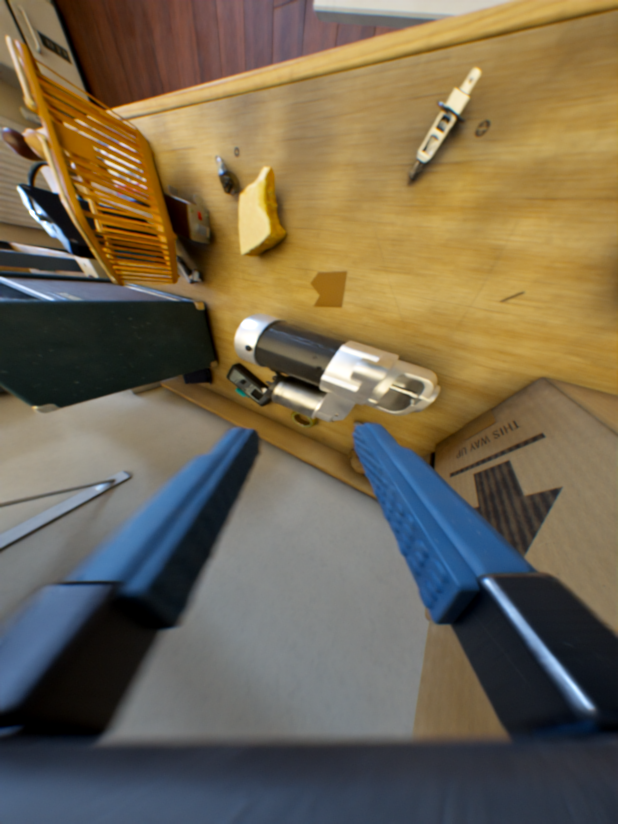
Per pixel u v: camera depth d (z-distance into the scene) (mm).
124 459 394
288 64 150
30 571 245
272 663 213
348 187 176
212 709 186
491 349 197
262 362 254
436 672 107
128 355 303
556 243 141
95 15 804
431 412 275
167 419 508
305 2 561
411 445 332
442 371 234
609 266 136
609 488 96
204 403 537
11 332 205
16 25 802
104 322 259
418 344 228
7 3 803
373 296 220
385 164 157
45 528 283
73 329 240
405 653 232
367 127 150
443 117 126
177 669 202
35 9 809
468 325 195
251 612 242
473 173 140
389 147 151
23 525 279
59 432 427
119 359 297
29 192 225
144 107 215
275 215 210
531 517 118
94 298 287
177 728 176
